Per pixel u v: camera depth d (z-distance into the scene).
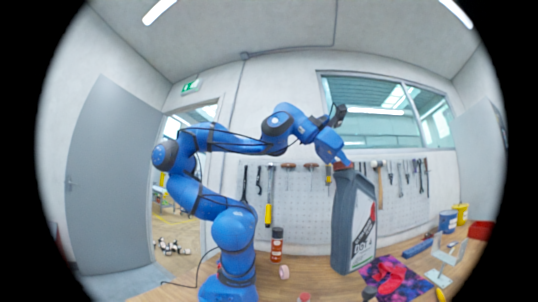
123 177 0.773
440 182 0.435
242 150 0.480
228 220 0.254
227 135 0.434
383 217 0.538
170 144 0.336
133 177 0.898
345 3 0.512
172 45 0.905
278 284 0.345
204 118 7.412
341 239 0.259
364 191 0.295
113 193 0.618
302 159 0.791
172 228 2.031
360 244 0.239
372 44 0.808
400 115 2.236
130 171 0.869
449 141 2.076
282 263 0.519
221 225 0.243
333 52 1.016
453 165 0.396
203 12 0.644
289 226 0.685
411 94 3.548
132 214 0.782
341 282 0.301
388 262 0.309
